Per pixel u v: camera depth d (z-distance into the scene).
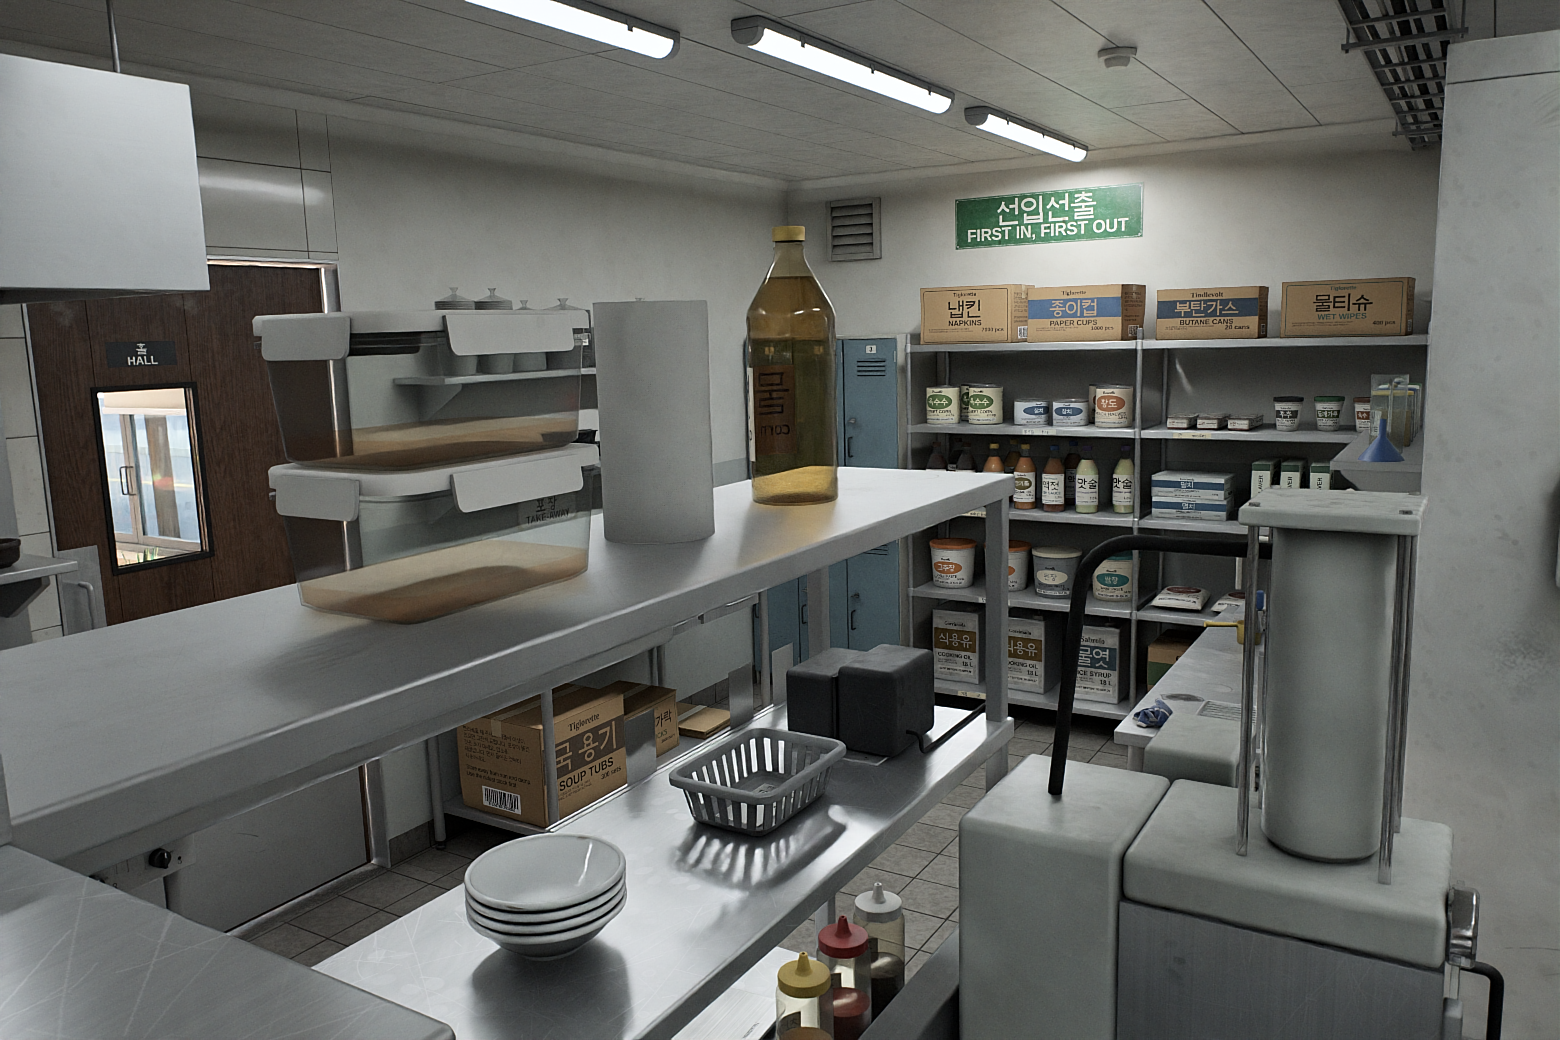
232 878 3.626
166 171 2.307
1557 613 2.281
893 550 5.531
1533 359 2.240
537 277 4.544
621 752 4.310
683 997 0.953
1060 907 1.142
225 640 0.794
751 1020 1.650
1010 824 1.170
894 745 1.450
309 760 0.629
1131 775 1.286
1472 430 2.310
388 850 4.074
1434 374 2.330
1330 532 1.018
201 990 0.364
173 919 0.410
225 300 3.494
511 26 2.872
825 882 1.151
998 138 4.826
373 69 3.295
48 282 2.131
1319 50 3.376
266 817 3.717
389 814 4.073
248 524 3.603
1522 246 2.222
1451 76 2.241
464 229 4.210
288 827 3.789
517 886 1.059
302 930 3.666
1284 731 1.072
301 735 0.624
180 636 0.808
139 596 3.323
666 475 1.100
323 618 0.849
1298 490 1.124
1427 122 3.937
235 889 3.638
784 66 3.396
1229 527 4.704
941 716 1.616
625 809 1.330
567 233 4.676
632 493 1.104
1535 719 2.327
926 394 5.688
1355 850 1.058
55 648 0.785
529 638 0.777
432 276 4.096
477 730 4.105
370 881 3.986
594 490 4.910
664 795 1.367
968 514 5.292
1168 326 4.790
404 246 3.984
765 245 5.940
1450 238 2.281
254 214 3.499
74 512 3.156
